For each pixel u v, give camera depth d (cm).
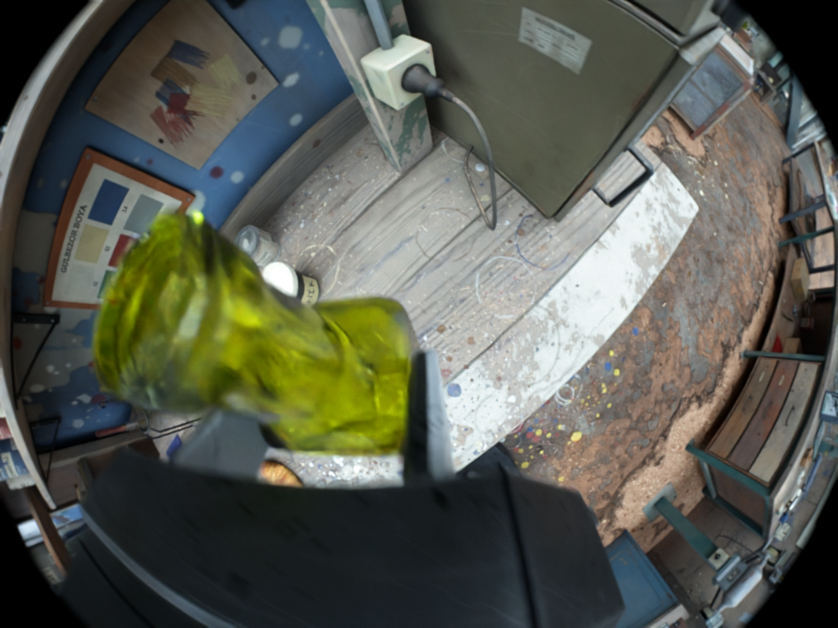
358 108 43.7
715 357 98.5
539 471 119.7
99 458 44.2
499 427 43.5
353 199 49.5
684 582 46.7
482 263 44.9
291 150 42.7
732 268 95.1
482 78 25.2
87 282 25.1
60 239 15.4
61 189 11.7
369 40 18.7
